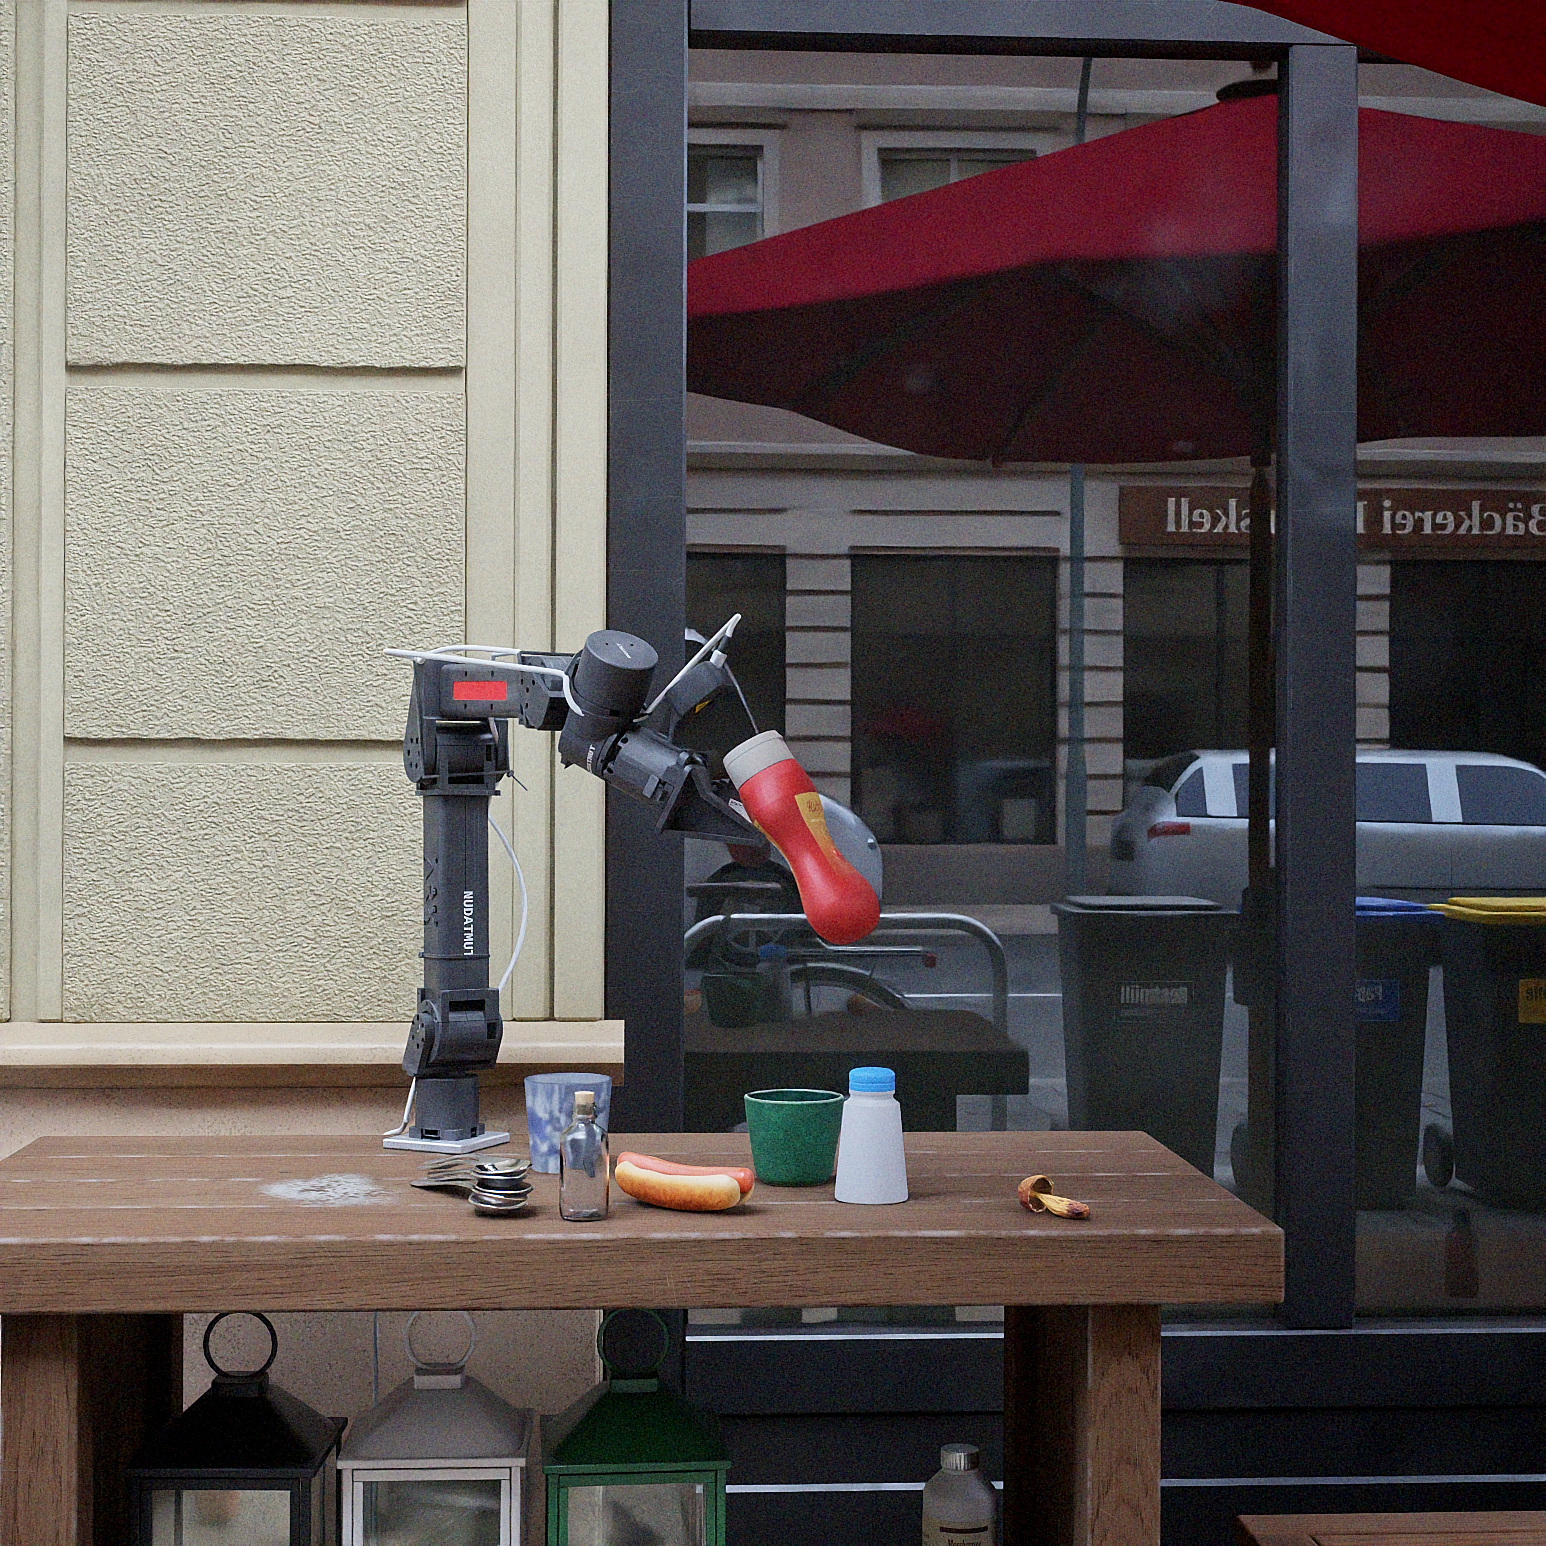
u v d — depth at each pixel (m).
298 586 2.430
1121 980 4.268
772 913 4.231
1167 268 4.278
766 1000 4.230
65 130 2.423
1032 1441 2.276
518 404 2.451
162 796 2.421
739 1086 4.227
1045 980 4.260
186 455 2.424
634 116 2.674
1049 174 4.267
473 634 2.449
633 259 2.673
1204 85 4.284
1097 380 4.270
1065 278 4.267
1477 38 2.314
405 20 2.439
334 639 2.432
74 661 2.416
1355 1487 2.716
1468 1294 4.303
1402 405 4.303
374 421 2.435
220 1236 1.820
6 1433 1.846
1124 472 4.272
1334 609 2.723
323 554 2.432
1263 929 4.284
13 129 2.422
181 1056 2.349
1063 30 2.705
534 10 2.452
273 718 2.428
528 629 2.449
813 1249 1.844
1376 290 4.301
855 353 4.245
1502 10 2.285
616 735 1.962
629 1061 2.669
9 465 2.418
